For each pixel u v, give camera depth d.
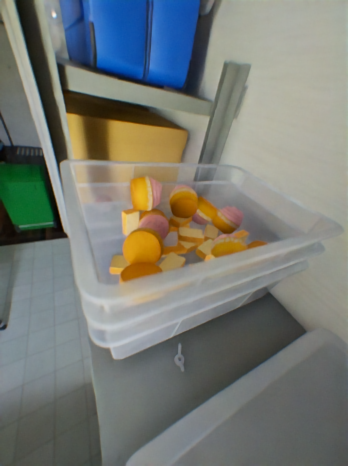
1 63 3.944
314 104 0.319
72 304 1.965
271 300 0.416
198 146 0.605
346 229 0.307
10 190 2.198
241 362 0.305
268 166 0.406
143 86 0.373
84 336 1.756
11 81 4.131
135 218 0.351
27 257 2.307
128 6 0.315
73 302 1.984
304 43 0.322
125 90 0.364
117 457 0.210
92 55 0.332
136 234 0.255
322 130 0.315
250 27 0.398
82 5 0.326
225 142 0.502
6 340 1.632
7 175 2.145
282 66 0.354
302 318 0.396
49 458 1.220
